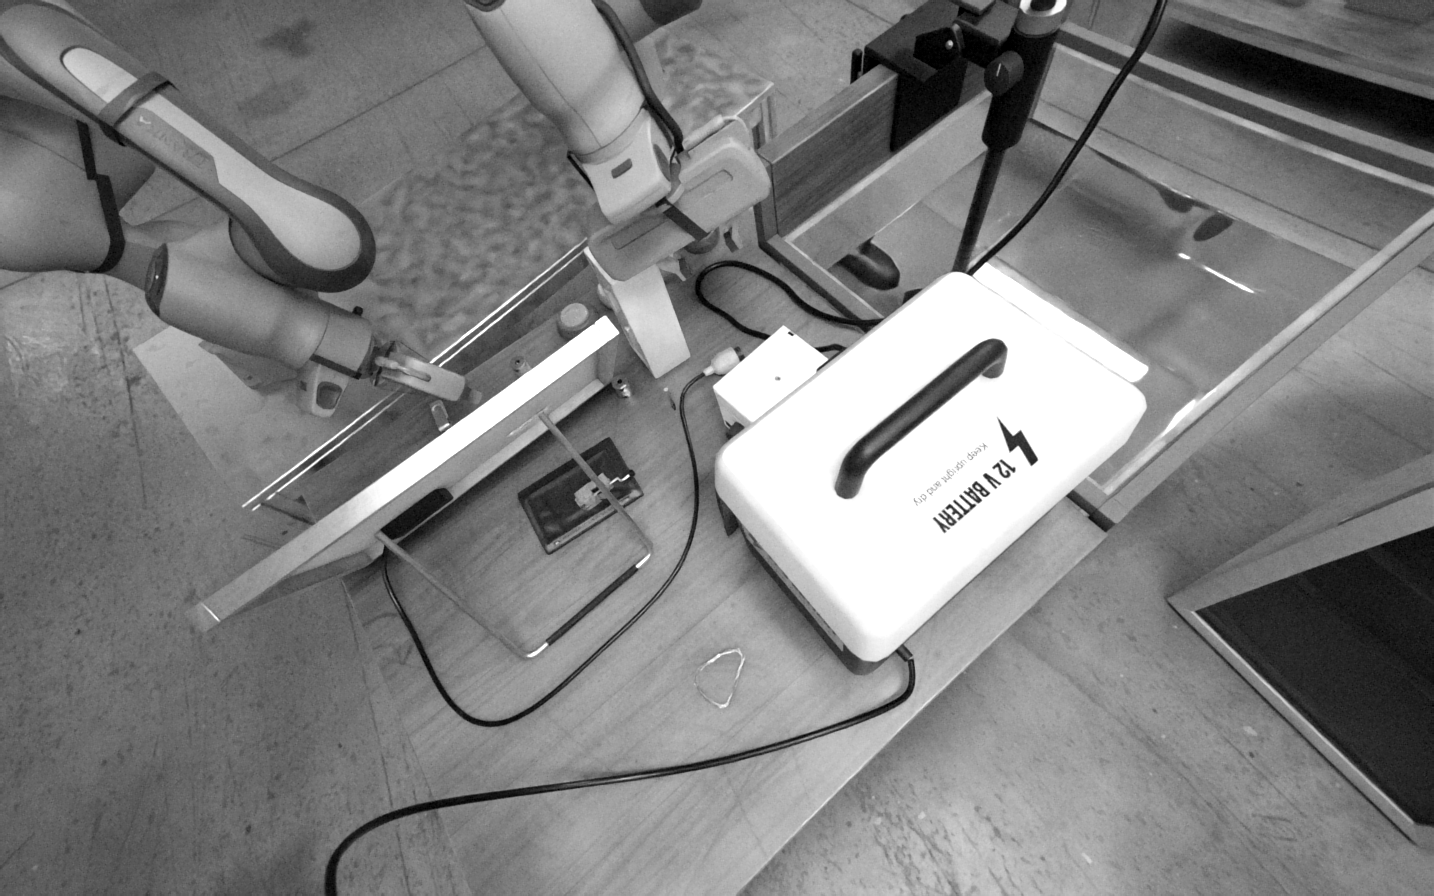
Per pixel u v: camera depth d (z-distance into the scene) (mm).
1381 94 1984
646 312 805
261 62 3036
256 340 668
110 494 1986
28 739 1664
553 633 758
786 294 960
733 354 886
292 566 530
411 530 848
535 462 885
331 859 471
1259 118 970
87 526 1941
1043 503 512
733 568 771
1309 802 1239
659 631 749
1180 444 746
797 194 962
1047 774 1303
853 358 587
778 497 533
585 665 738
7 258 729
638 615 756
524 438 886
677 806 663
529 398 579
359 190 2525
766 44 2592
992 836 1269
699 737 689
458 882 1369
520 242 1115
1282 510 1477
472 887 659
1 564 1919
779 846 635
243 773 1542
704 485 830
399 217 1190
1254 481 1514
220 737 1590
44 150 738
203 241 643
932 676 684
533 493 846
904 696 657
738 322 939
